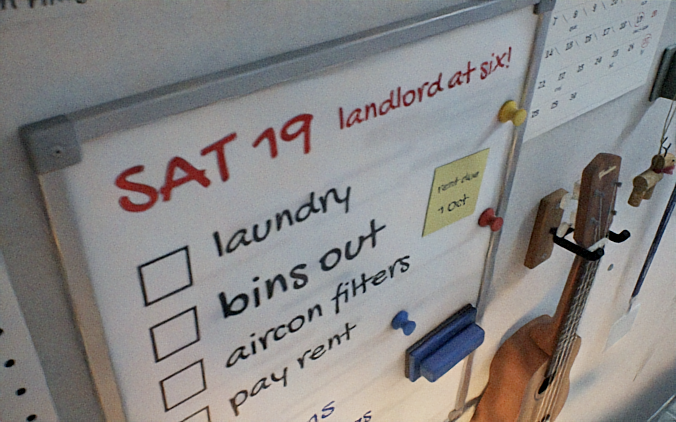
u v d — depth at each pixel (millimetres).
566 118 732
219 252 472
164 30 373
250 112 430
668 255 1302
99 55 355
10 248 375
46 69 340
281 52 434
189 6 376
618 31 714
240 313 520
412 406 824
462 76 560
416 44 504
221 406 564
